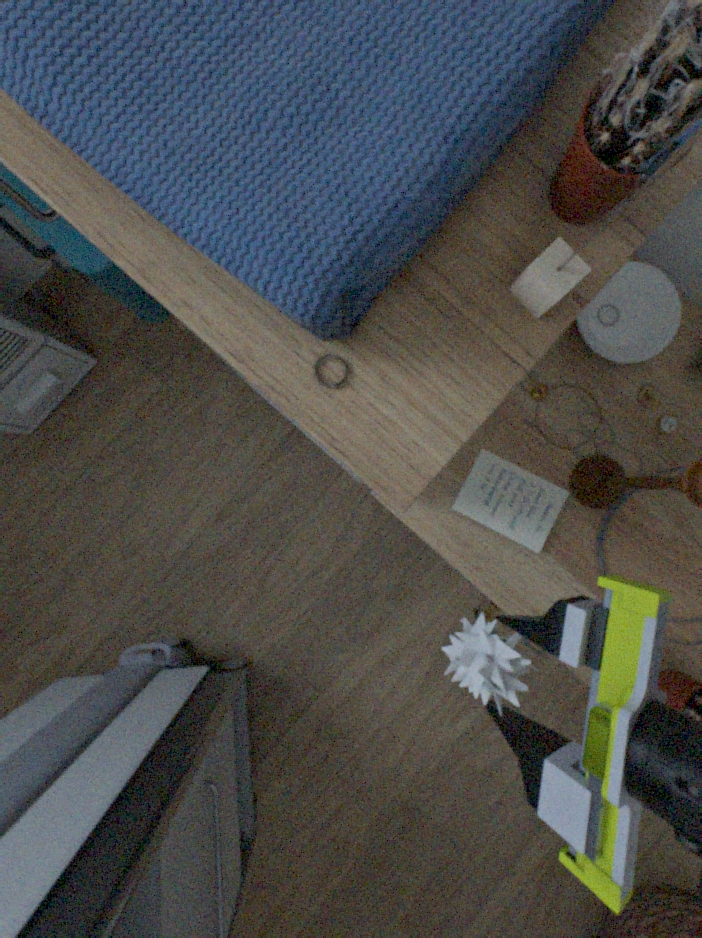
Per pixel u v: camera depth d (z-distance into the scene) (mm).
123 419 1223
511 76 199
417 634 1194
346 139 205
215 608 1201
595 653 261
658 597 238
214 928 795
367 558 1203
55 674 1198
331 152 205
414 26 205
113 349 1230
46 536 1212
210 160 205
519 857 1171
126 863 565
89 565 1208
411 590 1199
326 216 196
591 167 203
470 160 206
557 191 234
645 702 242
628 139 194
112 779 586
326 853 1175
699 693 404
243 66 210
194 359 1227
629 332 447
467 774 1180
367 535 1205
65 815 532
